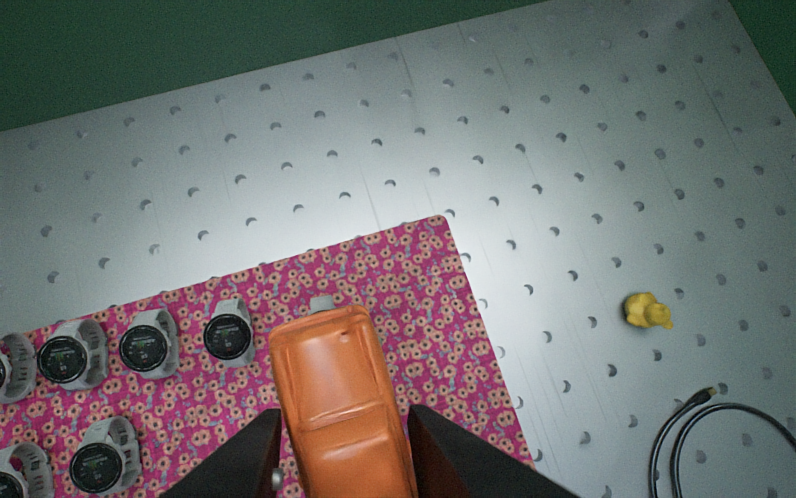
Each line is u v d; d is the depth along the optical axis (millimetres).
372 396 166
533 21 619
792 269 548
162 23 475
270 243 531
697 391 509
